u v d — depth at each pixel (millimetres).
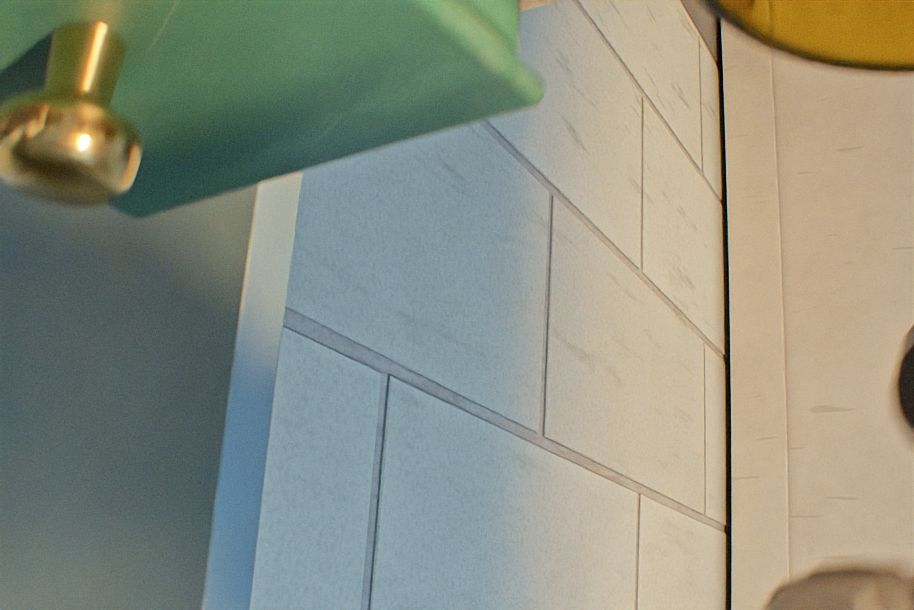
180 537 262
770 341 1312
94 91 153
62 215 329
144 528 269
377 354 642
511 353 800
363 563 603
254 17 151
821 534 1216
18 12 151
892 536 1175
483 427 748
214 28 154
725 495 1290
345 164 627
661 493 1077
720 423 1299
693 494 1172
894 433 1209
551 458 844
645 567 1014
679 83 1293
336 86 169
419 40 155
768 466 1265
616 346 999
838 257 1309
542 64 910
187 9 150
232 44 158
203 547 257
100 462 285
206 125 184
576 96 975
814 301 1307
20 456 303
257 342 280
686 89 1318
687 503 1149
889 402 1223
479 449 740
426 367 687
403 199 682
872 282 1277
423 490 668
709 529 1216
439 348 705
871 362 1248
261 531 528
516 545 775
